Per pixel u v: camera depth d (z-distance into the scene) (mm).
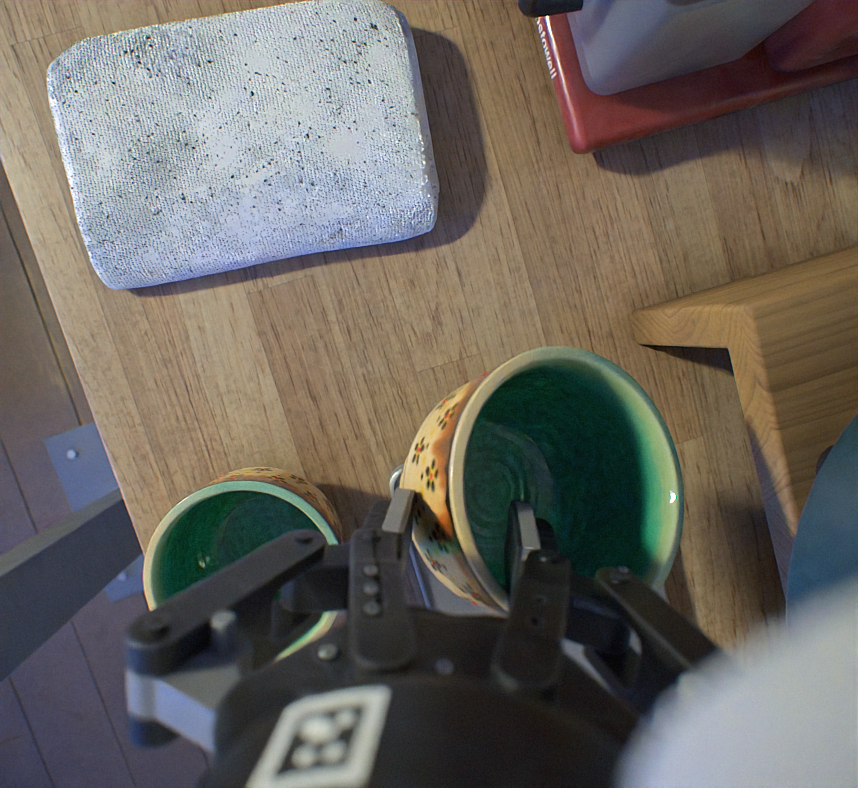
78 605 784
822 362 246
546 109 354
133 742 118
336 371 360
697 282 372
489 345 366
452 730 67
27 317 1204
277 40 310
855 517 212
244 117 312
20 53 329
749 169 367
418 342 362
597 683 116
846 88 367
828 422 249
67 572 784
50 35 329
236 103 312
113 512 944
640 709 136
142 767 1317
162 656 114
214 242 328
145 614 122
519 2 284
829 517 222
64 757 1301
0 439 1224
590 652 156
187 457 358
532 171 357
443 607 377
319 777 62
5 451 1228
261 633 140
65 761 1302
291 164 316
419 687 73
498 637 127
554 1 293
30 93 331
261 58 311
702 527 388
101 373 349
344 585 160
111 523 928
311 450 364
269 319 354
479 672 116
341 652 118
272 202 323
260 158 315
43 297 1202
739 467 386
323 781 61
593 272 366
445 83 348
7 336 1204
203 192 316
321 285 354
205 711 108
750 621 398
